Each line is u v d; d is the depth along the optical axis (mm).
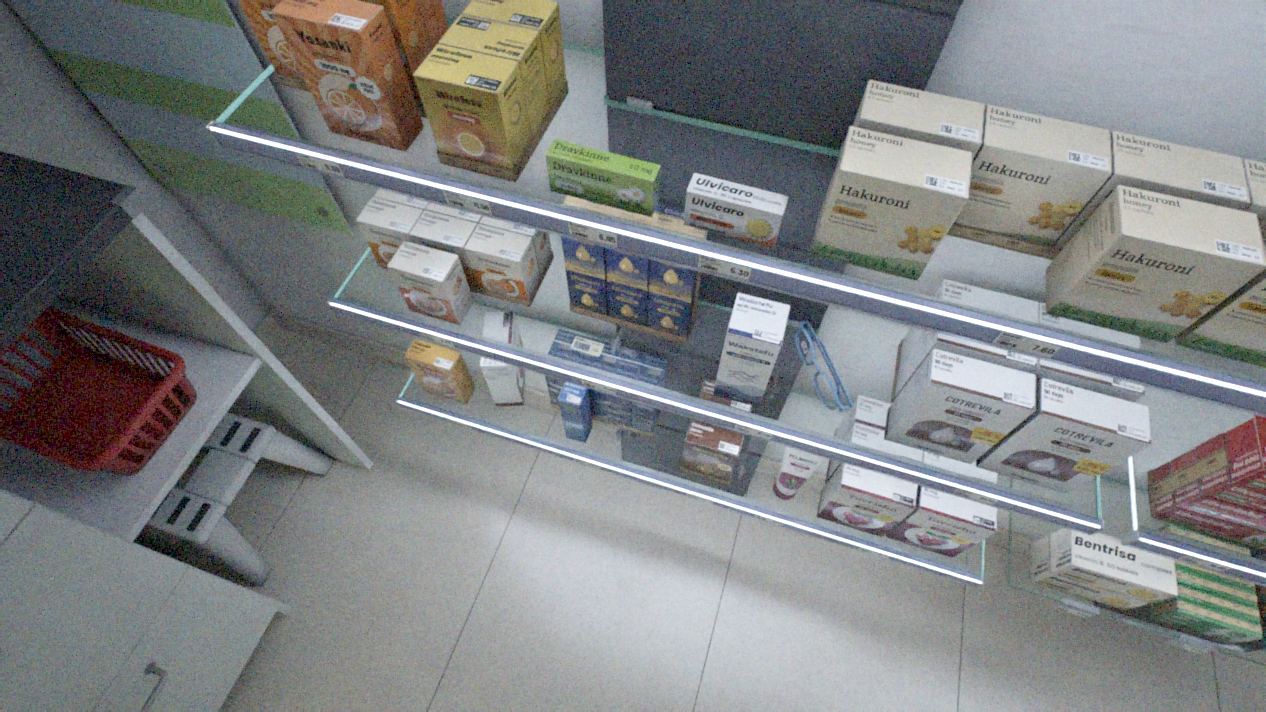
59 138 1097
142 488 979
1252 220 470
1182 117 600
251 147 664
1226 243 458
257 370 1163
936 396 706
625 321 886
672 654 1341
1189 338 522
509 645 1346
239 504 1495
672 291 798
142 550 938
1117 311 521
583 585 1409
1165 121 608
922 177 489
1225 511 710
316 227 1259
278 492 1510
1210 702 1304
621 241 603
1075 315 538
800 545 1458
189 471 1534
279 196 1164
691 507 1501
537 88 607
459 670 1322
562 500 1507
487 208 624
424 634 1356
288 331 1739
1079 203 522
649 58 631
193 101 1012
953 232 584
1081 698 1306
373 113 609
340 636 1352
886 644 1354
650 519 1485
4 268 712
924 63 552
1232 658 1346
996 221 561
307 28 548
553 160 578
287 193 1148
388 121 612
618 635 1358
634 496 1513
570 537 1463
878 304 565
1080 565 926
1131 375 540
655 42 615
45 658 836
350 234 1197
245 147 667
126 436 923
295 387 1199
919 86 570
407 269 825
